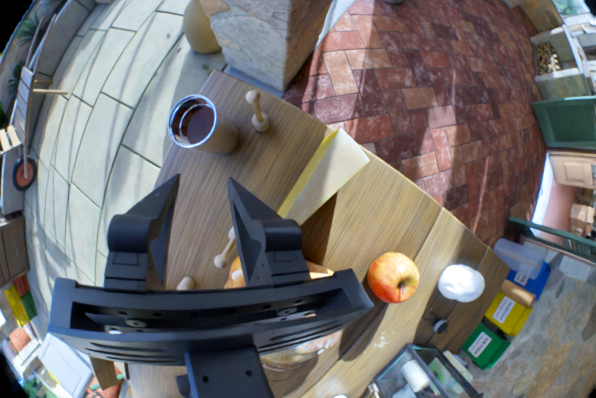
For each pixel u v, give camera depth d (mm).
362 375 363
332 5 889
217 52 861
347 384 363
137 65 780
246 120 253
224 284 283
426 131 1095
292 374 333
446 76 1059
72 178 796
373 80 1005
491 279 384
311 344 210
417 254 328
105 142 824
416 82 1039
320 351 224
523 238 1477
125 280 54
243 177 265
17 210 529
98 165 835
